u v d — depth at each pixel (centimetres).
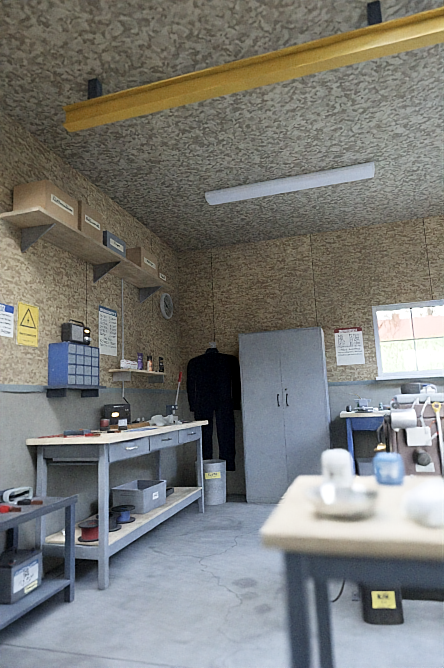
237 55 248.6
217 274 550.7
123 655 188.5
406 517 82.9
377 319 496.2
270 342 473.8
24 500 243.7
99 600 243.1
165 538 350.0
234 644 193.3
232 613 221.5
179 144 331.6
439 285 475.8
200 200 425.0
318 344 459.1
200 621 214.9
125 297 423.9
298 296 517.8
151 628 210.2
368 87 279.1
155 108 251.2
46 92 271.1
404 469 241.6
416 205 457.8
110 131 312.3
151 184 390.0
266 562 288.9
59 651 193.8
